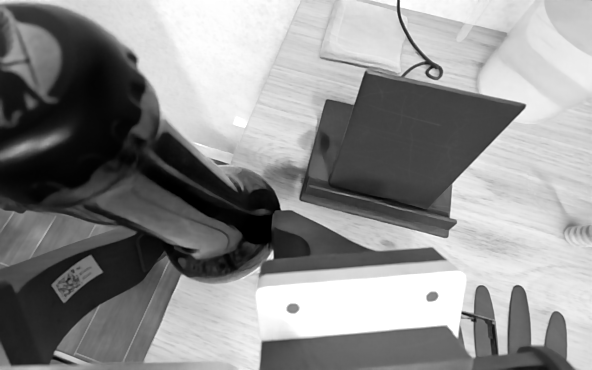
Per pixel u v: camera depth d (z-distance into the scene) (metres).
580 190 0.268
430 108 0.168
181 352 0.218
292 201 0.261
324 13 0.342
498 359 0.052
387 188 0.237
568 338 0.225
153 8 0.488
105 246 0.095
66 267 0.085
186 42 0.549
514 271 0.242
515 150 0.282
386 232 0.252
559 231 0.254
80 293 0.090
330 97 0.301
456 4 0.324
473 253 0.247
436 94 0.160
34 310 0.073
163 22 0.515
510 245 0.249
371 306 0.052
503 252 0.247
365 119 0.186
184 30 0.517
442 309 0.054
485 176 0.272
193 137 1.098
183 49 0.574
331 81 0.308
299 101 0.298
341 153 0.217
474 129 0.171
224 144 1.059
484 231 0.253
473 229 0.254
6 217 1.145
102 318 1.023
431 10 0.339
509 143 0.284
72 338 1.000
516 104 0.153
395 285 0.051
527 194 0.266
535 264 0.244
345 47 0.308
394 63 0.303
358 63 0.302
